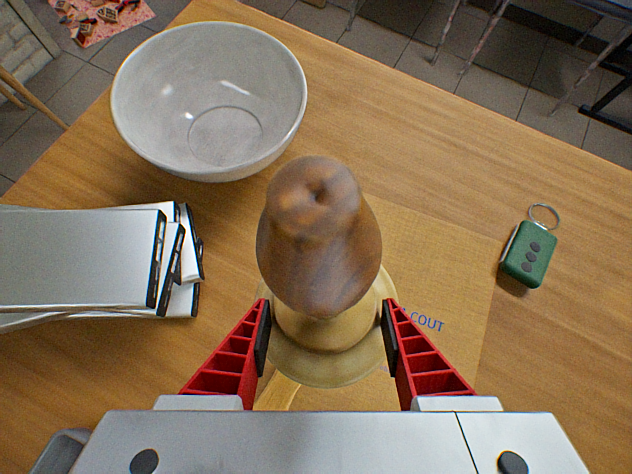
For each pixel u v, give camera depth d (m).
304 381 0.180
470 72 1.641
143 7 1.662
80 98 1.473
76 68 1.526
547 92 1.623
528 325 0.287
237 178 0.266
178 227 0.237
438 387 0.130
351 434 0.085
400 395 0.136
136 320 0.272
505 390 0.269
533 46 1.721
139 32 1.617
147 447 0.083
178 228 0.237
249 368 0.132
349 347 0.141
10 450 0.238
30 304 0.200
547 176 0.338
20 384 0.252
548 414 0.089
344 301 0.062
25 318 0.240
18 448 0.239
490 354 0.277
